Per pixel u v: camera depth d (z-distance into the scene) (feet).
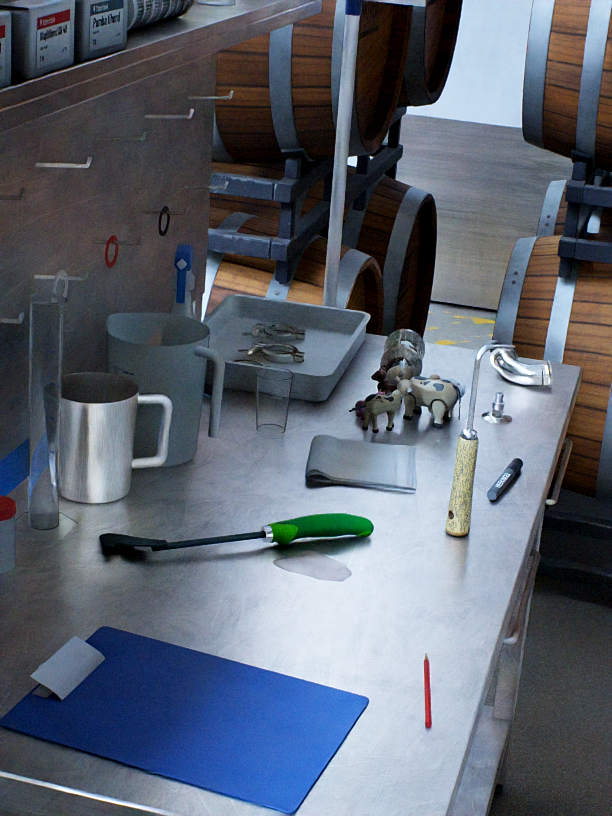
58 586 5.982
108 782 4.802
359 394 8.242
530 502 7.071
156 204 8.396
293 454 7.399
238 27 7.167
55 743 4.978
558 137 11.341
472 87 18.923
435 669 5.601
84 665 5.377
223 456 7.313
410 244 14.145
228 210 12.004
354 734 5.161
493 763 9.167
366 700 5.350
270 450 7.425
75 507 6.664
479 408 8.176
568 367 8.920
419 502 6.981
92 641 5.589
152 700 5.249
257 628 5.789
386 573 6.294
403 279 14.083
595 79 10.755
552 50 10.824
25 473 8.704
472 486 6.605
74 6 5.665
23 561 6.156
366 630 5.836
